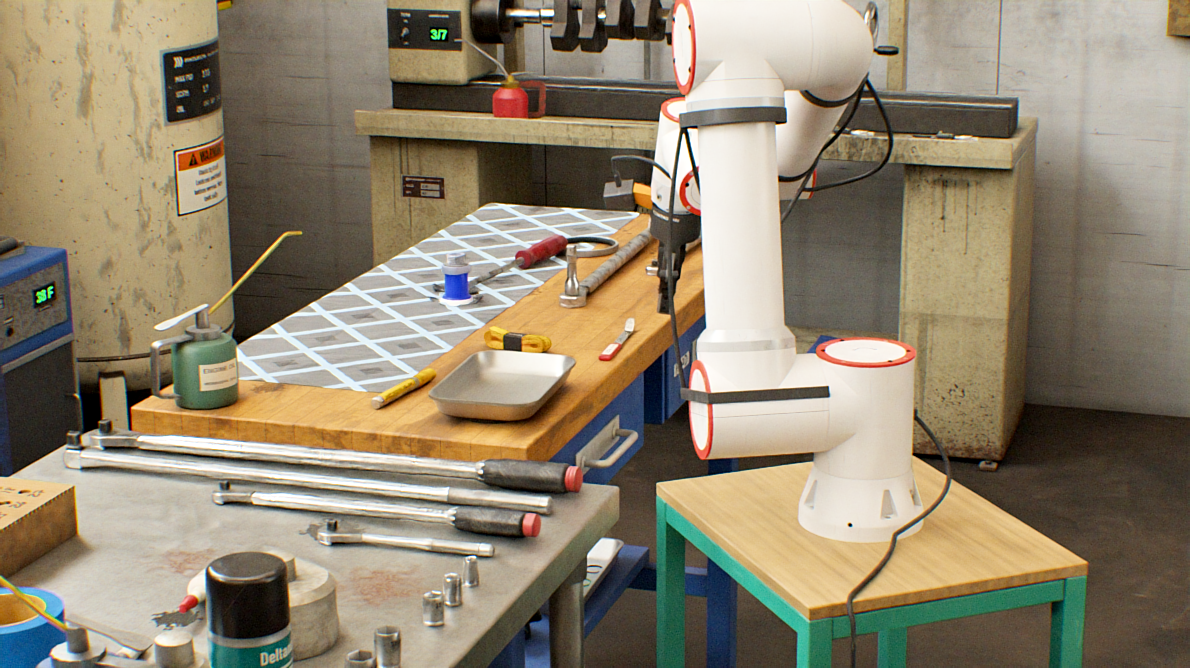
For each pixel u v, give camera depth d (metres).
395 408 2.743
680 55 2.474
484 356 2.863
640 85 5.338
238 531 2.322
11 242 4.084
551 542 2.282
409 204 5.404
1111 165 5.347
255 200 6.143
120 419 5.122
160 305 5.085
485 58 5.445
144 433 2.762
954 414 5.094
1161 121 5.280
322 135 6.020
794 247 5.667
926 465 2.742
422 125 5.253
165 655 1.825
